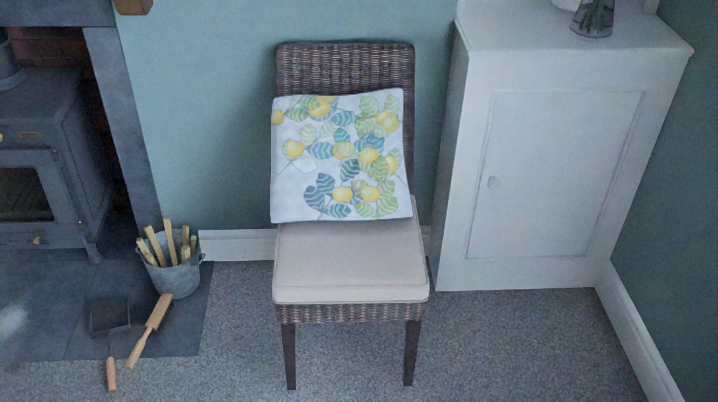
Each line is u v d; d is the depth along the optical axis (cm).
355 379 194.4
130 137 197.3
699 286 166.4
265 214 222.7
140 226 221.3
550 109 177.2
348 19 177.6
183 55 181.8
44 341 202.7
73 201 209.4
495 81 170.4
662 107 178.9
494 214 201.9
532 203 199.8
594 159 189.7
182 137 199.9
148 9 165.6
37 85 201.8
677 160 175.6
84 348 200.8
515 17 180.7
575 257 216.1
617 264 212.9
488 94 172.9
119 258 233.1
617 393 192.5
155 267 205.3
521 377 196.3
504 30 173.3
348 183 166.5
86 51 213.8
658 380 184.8
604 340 208.5
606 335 210.1
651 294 191.0
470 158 186.7
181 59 182.6
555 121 180.0
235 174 210.6
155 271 207.4
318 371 196.4
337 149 167.2
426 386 193.0
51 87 201.0
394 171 169.9
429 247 234.6
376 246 170.5
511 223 204.9
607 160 190.2
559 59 167.1
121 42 178.2
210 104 192.8
